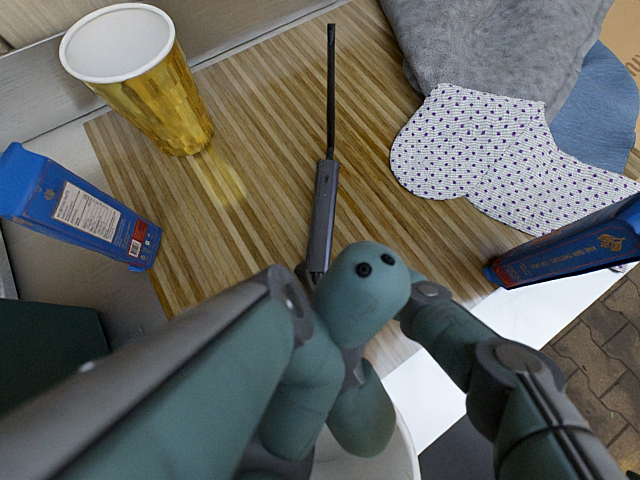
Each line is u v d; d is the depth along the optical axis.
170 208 0.249
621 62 0.287
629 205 0.124
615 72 0.283
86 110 0.288
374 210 0.245
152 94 0.196
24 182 0.132
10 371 0.137
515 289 0.220
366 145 0.270
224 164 0.265
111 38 0.214
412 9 0.290
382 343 0.206
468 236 0.235
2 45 0.224
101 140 0.277
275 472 0.064
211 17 0.285
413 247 0.232
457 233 0.236
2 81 0.235
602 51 0.296
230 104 0.291
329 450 0.179
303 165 0.263
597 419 0.925
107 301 0.222
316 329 0.062
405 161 0.258
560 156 0.250
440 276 0.223
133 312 0.219
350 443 0.076
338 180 0.256
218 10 0.284
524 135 0.251
